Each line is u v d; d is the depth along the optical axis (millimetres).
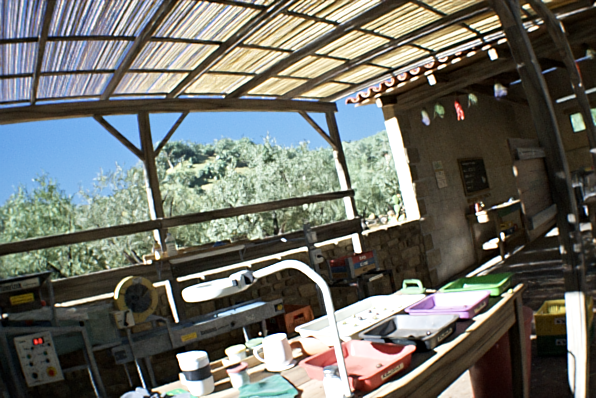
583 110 2529
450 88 4976
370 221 44370
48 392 2407
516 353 1433
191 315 3348
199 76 3098
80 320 2243
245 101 3975
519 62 1482
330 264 3964
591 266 3952
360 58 3499
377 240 5005
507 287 1436
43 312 2142
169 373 3102
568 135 8320
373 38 3202
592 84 7563
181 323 3026
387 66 4015
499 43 3931
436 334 1048
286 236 3955
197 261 3326
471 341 1180
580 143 8092
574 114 8153
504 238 6379
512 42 1487
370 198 29008
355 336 1310
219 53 2794
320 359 1118
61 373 2020
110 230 2899
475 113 7679
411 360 1024
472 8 2585
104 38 2198
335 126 4709
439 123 6564
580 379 1365
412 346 1000
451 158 6598
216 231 16607
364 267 3891
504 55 4237
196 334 2772
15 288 1989
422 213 5711
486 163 7534
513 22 1450
